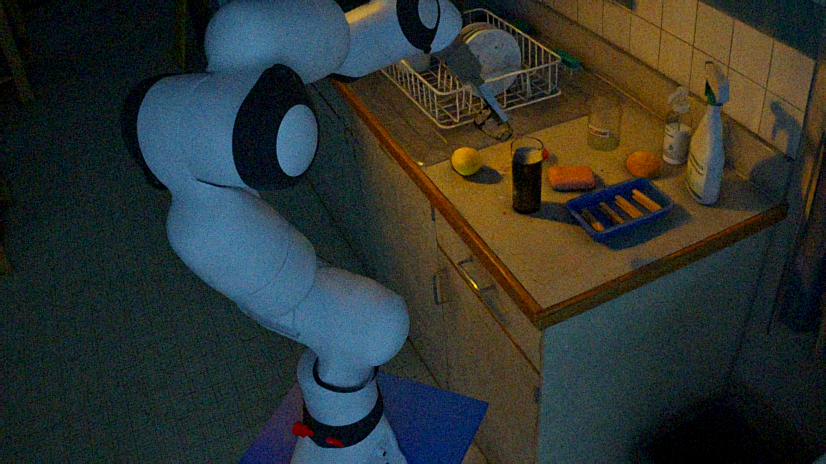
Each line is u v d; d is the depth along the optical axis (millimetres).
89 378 2426
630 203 1429
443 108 1754
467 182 1541
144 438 2209
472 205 1478
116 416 2286
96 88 4277
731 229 1344
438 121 1705
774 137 1362
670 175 1496
